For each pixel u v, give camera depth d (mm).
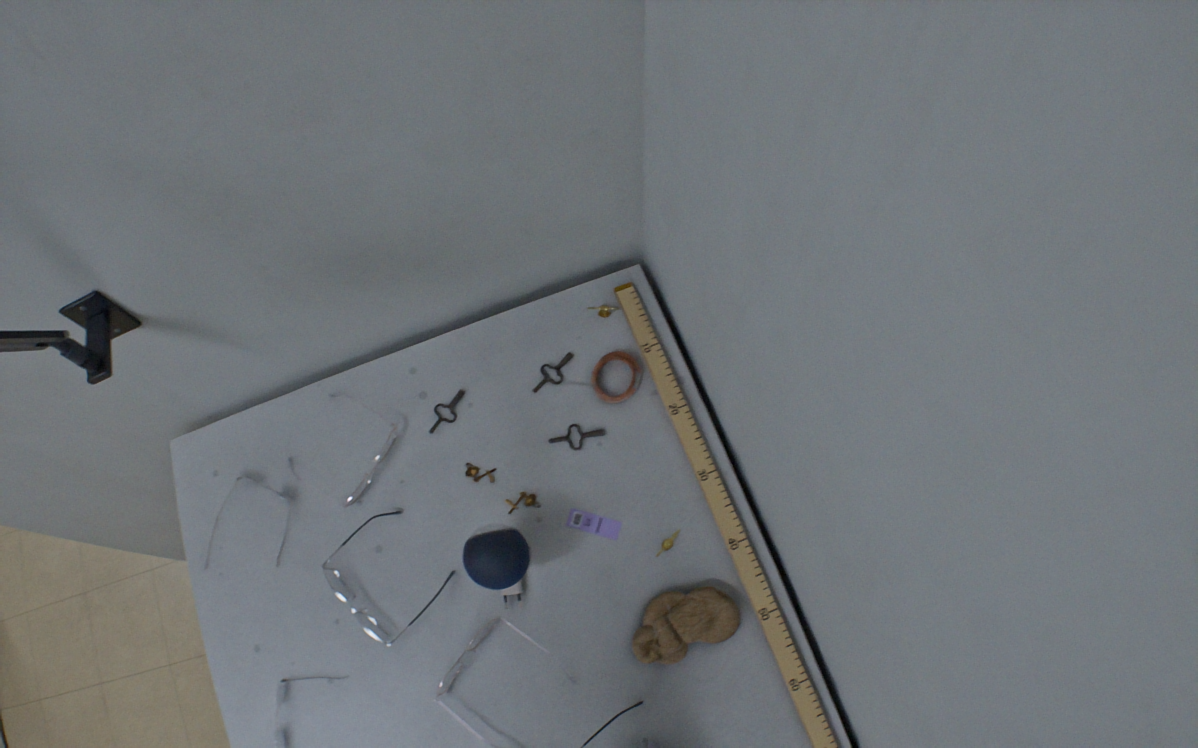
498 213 797
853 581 598
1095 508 248
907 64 274
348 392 940
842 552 603
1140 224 184
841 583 635
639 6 578
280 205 636
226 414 979
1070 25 179
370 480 891
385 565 848
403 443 908
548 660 797
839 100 342
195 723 1559
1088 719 282
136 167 507
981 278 283
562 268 976
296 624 821
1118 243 196
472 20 528
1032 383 270
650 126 721
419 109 599
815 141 387
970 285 293
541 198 802
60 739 1526
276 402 939
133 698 1581
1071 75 188
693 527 850
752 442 792
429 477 889
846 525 570
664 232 842
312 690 788
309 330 866
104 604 1686
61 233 524
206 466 907
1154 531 215
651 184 814
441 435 910
